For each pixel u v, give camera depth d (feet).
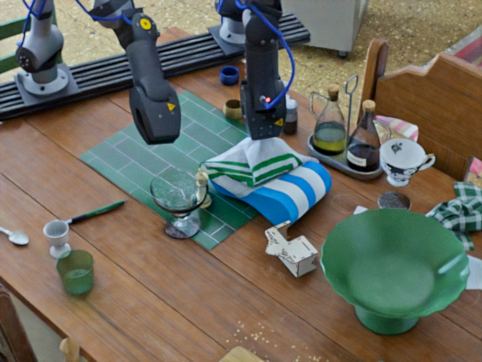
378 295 5.535
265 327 5.625
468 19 12.669
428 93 6.514
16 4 13.037
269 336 5.574
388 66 11.850
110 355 5.476
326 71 11.775
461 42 12.202
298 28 7.898
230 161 6.343
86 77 7.358
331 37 11.702
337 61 11.936
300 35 7.779
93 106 7.245
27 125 7.079
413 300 5.483
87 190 6.535
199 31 12.470
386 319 5.598
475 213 6.112
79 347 5.544
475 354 5.455
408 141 6.214
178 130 6.234
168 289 5.855
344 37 11.648
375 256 5.722
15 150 6.862
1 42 12.331
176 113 6.242
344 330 5.602
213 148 6.850
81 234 6.217
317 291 5.833
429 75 6.440
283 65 11.876
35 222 6.303
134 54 6.322
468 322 5.635
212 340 5.555
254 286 5.868
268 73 5.903
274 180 6.291
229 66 7.468
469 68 6.200
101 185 6.573
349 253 5.653
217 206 6.397
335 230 5.611
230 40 7.626
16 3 13.057
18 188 6.556
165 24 12.605
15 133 7.009
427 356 5.450
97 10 6.341
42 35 6.864
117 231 6.235
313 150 6.724
